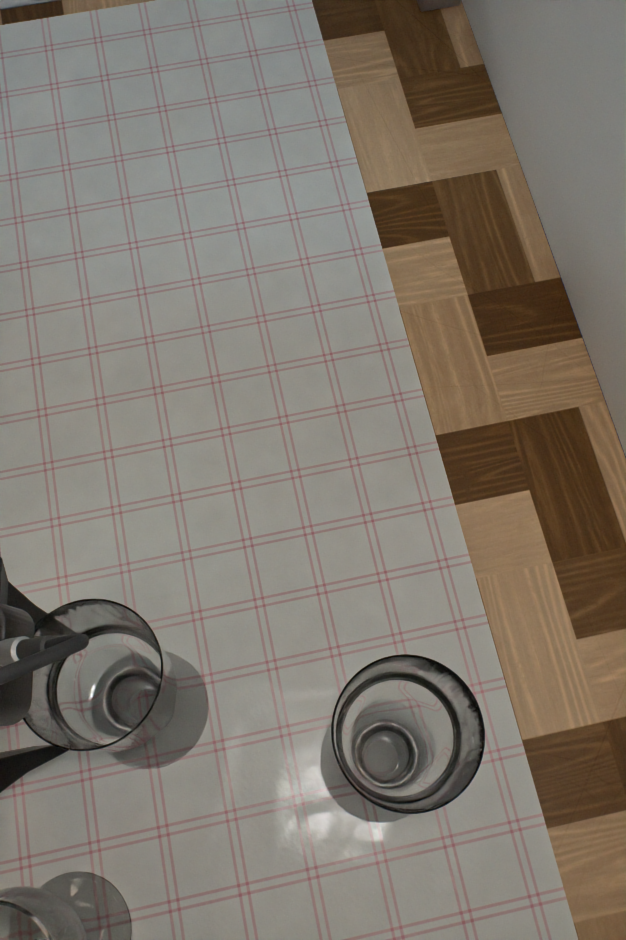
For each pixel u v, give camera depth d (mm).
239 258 686
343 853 541
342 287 677
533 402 645
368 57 756
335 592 596
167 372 652
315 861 539
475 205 704
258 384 649
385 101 740
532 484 624
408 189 709
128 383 649
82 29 765
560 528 612
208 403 644
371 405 643
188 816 548
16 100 739
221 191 707
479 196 707
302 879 536
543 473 626
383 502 618
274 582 598
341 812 549
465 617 590
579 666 580
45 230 695
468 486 623
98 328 665
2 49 758
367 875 537
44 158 719
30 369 653
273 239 692
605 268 602
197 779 556
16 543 608
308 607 593
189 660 581
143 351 658
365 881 535
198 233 694
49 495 620
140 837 544
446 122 732
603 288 611
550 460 630
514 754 560
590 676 578
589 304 639
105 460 629
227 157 719
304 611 592
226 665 580
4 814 549
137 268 683
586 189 607
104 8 775
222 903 531
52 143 724
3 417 640
